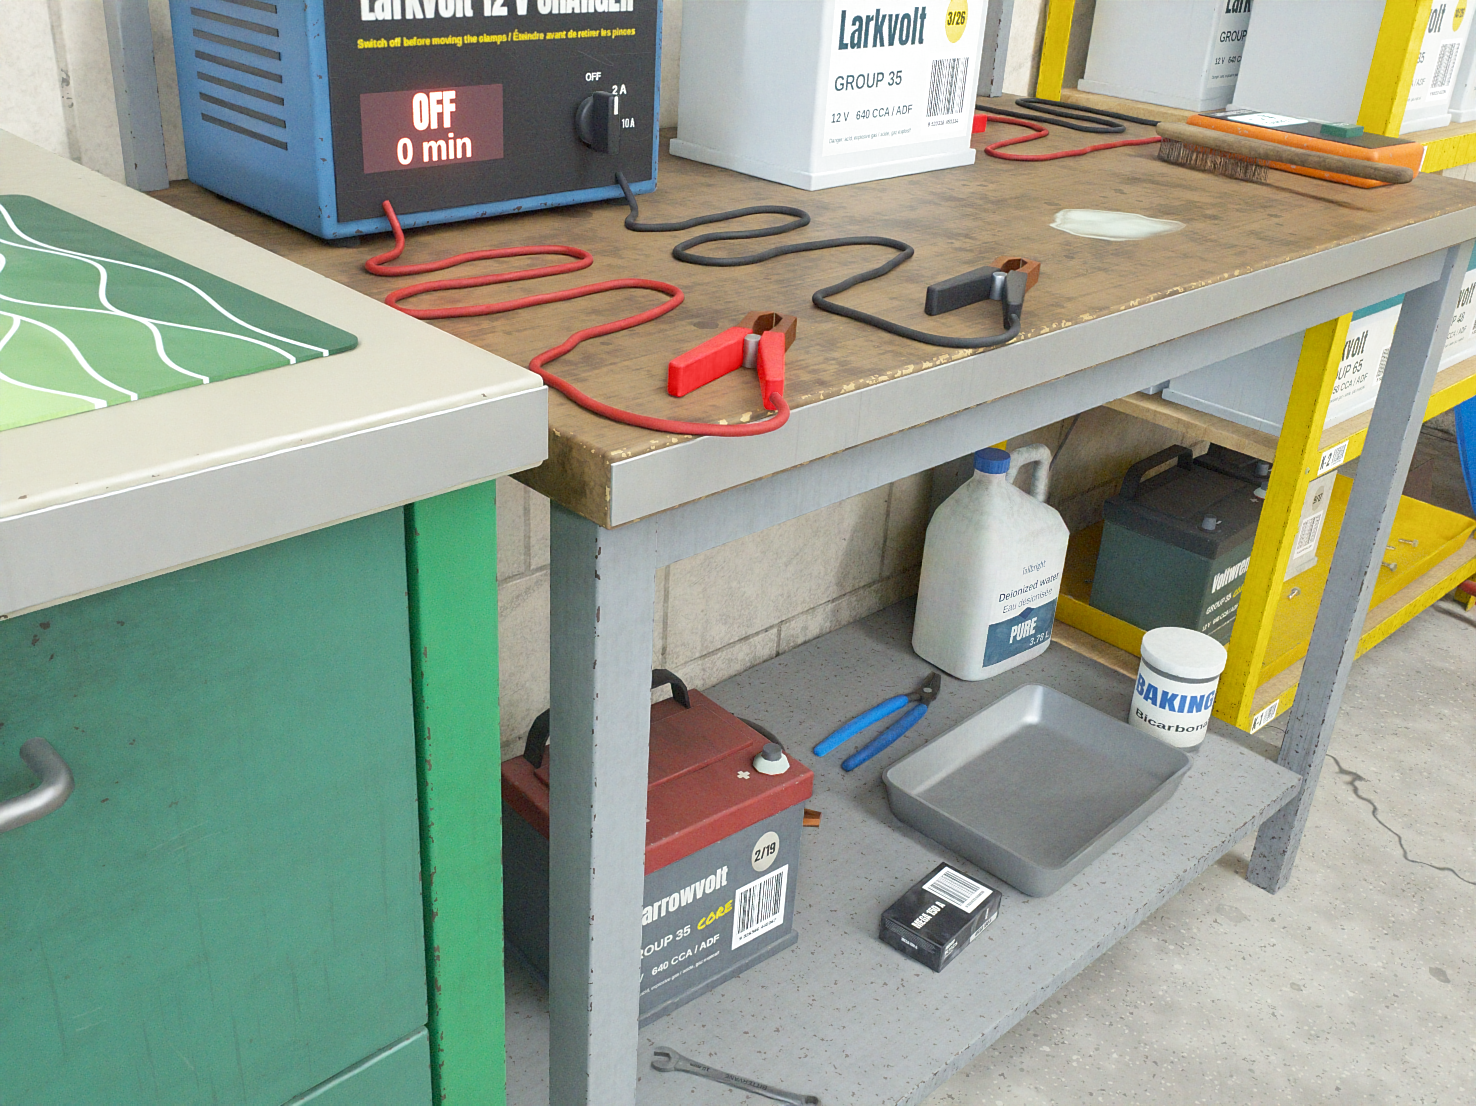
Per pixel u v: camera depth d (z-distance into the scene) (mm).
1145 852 1529
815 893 1437
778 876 1313
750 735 1327
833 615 1951
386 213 946
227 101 970
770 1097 1199
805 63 1161
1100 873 1492
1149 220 1169
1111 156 1419
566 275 922
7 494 447
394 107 925
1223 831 1571
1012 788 1615
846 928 1393
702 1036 1256
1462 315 2032
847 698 1772
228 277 669
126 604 504
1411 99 1643
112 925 548
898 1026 1281
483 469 567
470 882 681
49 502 450
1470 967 1655
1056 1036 1519
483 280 887
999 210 1169
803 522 1829
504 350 782
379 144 927
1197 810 1603
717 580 1749
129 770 528
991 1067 1475
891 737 1679
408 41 916
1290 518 1735
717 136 1254
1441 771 2020
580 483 681
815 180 1189
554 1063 888
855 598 1974
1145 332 967
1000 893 1405
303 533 522
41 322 587
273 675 558
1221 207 1231
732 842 1248
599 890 802
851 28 1161
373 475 531
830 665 1841
